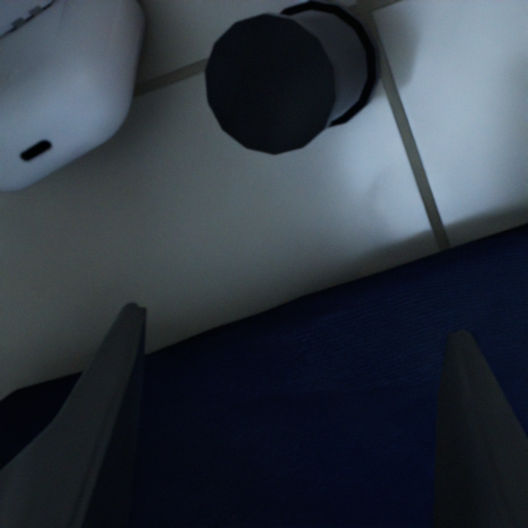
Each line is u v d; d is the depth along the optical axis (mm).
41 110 273
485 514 145
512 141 283
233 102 268
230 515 311
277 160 303
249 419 298
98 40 279
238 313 318
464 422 158
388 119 291
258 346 291
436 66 284
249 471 305
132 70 284
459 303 275
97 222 325
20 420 317
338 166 298
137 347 162
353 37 281
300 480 303
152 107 310
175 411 303
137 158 316
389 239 299
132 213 320
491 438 151
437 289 275
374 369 285
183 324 324
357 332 283
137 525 316
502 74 279
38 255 333
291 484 304
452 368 168
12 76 284
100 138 278
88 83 271
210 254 316
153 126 312
